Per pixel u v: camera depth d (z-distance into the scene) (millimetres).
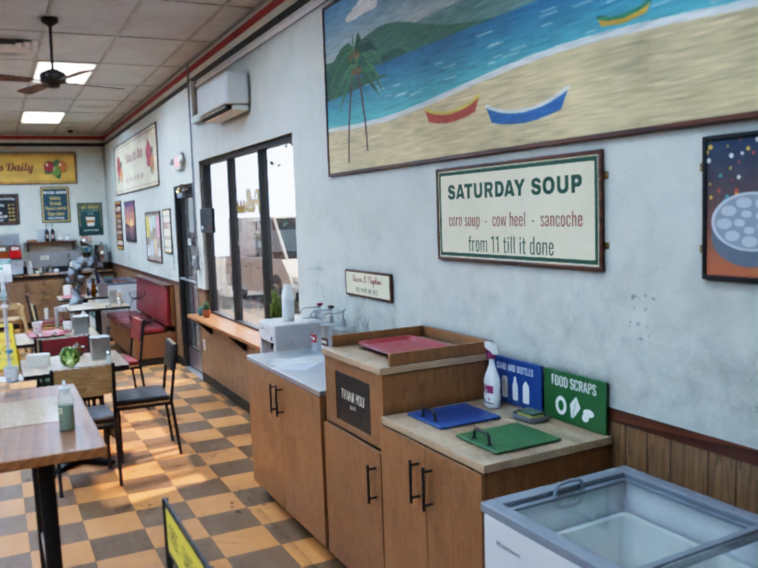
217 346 7580
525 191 3060
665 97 2395
